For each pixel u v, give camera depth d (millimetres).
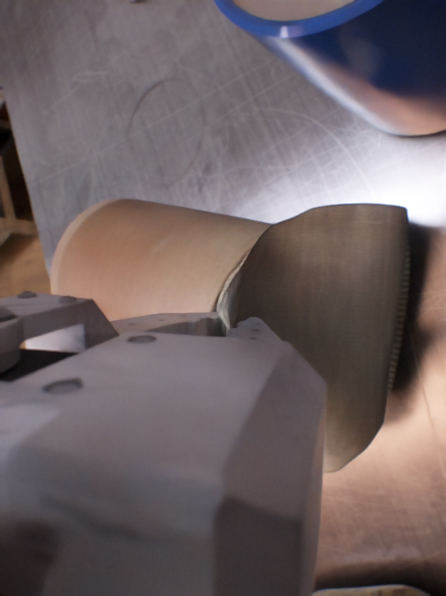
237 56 237
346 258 150
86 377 54
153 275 163
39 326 74
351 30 104
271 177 224
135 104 286
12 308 77
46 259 349
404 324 185
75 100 326
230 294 126
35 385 52
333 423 149
